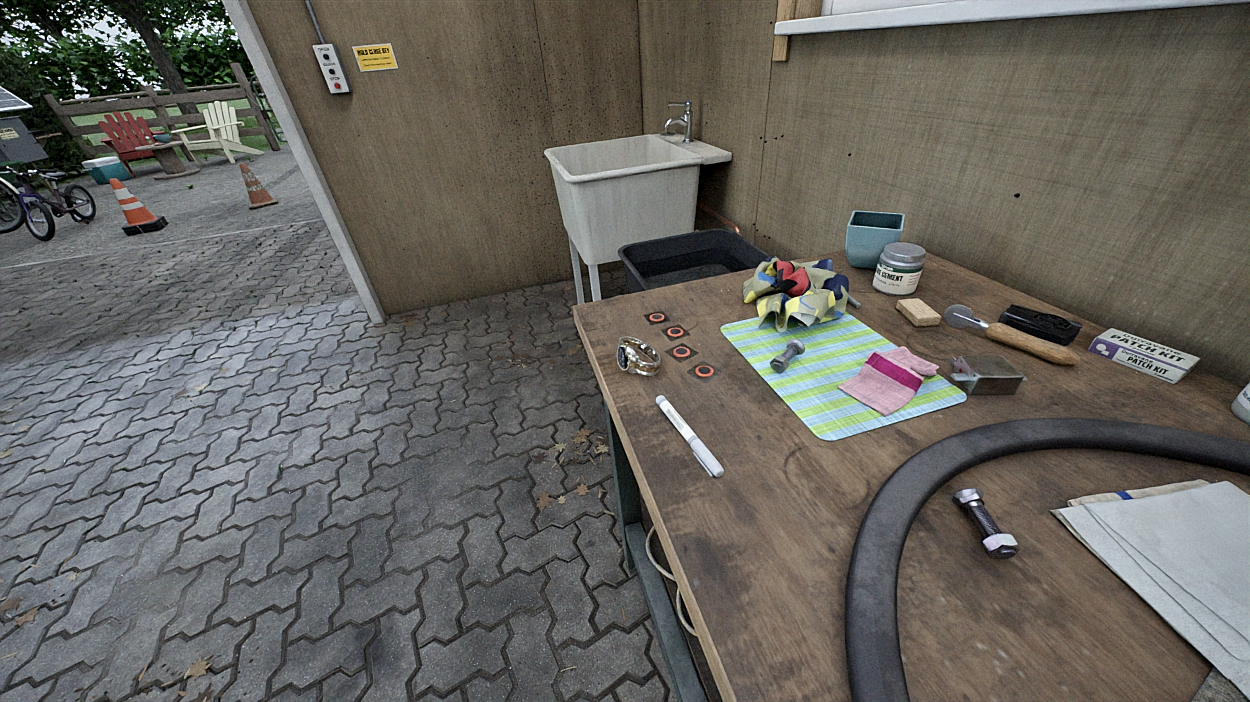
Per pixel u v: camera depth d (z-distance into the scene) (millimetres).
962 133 800
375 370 2125
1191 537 372
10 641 1196
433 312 2566
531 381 1958
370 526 1406
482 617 1152
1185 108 539
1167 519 384
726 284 838
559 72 2181
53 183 4678
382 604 1200
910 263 720
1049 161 683
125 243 4211
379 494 1509
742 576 387
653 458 503
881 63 927
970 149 792
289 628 1174
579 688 1008
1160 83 555
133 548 1408
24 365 2432
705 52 1610
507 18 2013
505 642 1100
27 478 1705
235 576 1301
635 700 982
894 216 829
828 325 694
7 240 4658
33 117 7305
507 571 1249
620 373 638
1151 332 613
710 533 423
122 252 3979
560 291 2660
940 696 308
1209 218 540
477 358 2142
